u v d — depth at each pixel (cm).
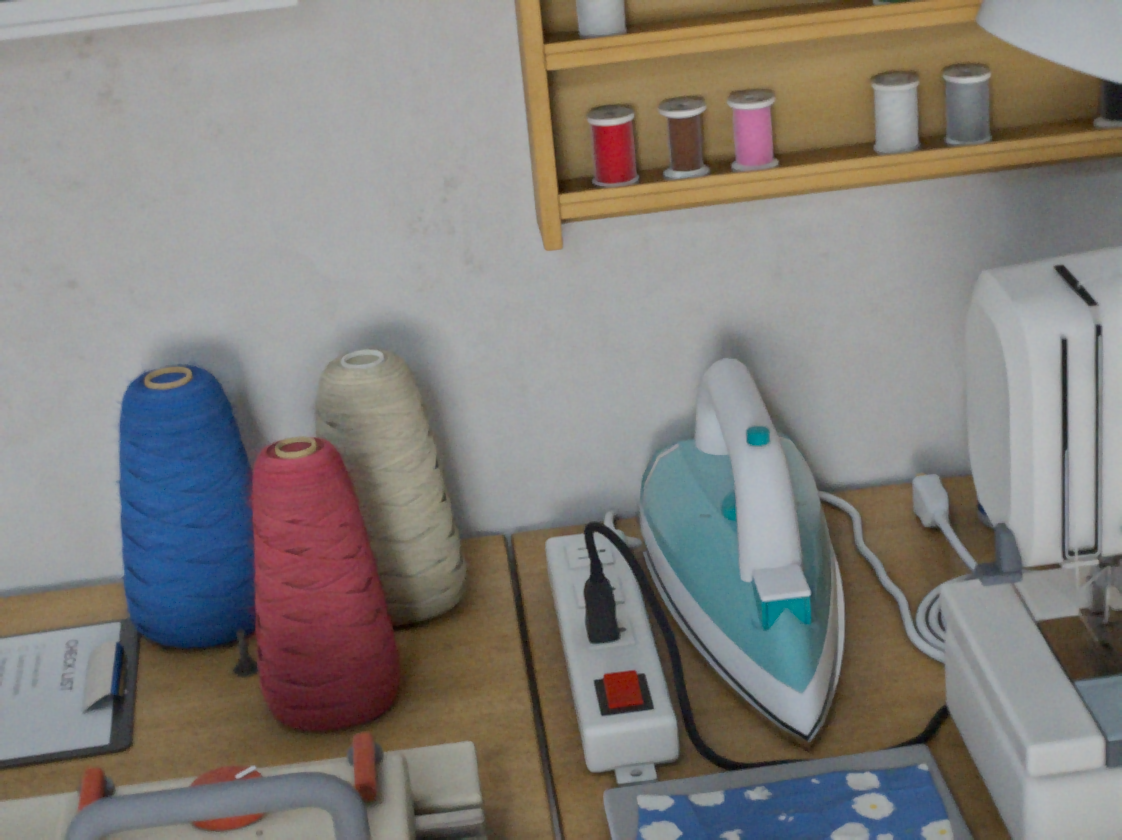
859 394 155.2
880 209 150.1
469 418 153.2
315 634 130.2
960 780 122.3
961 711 122.4
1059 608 120.4
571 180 145.7
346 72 143.1
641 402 153.9
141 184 144.7
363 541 130.7
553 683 135.7
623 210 142.0
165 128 143.4
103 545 154.3
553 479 155.6
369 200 146.5
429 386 152.0
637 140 145.5
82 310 147.6
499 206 147.5
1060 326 105.6
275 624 130.4
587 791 124.7
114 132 143.2
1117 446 106.8
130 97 142.4
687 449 146.4
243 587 142.3
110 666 140.0
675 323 151.9
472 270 149.1
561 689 135.0
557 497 156.1
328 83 143.3
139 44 141.2
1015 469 108.1
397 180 146.2
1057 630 118.4
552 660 138.2
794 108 145.7
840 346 153.7
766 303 151.9
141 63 141.7
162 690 139.3
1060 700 112.1
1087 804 110.1
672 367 153.1
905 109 142.8
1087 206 151.4
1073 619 119.2
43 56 140.9
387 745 131.0
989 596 122.3
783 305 152.1
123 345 148.8
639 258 149.8
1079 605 120.5
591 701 127.5
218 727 134.6
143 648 144.4
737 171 143.7
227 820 107.1
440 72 143.7
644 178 144.6
